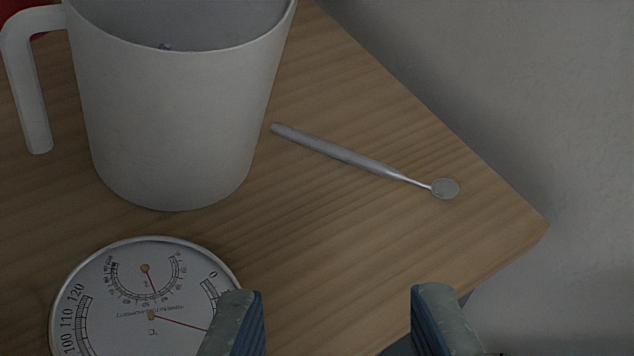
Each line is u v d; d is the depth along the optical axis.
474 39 0.608
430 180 0.581
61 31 0.620
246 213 0.522
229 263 0.489
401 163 0.588
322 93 0.630
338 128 0.603
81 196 0.504
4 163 0.511
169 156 0.456
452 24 0.623
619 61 0.504
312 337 0.462
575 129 0.557
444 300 0.197
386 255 0.519
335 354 0.457
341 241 0.520
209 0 0.521
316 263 0.503
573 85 0.543
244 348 0.185
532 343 0.692
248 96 0.444
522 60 0.575
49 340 0.412
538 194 0.614
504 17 0.573
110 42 0.387
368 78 0.656
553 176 0.593
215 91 0.418
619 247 0.564
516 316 0.696
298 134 0.562
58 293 0.433
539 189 0.611
